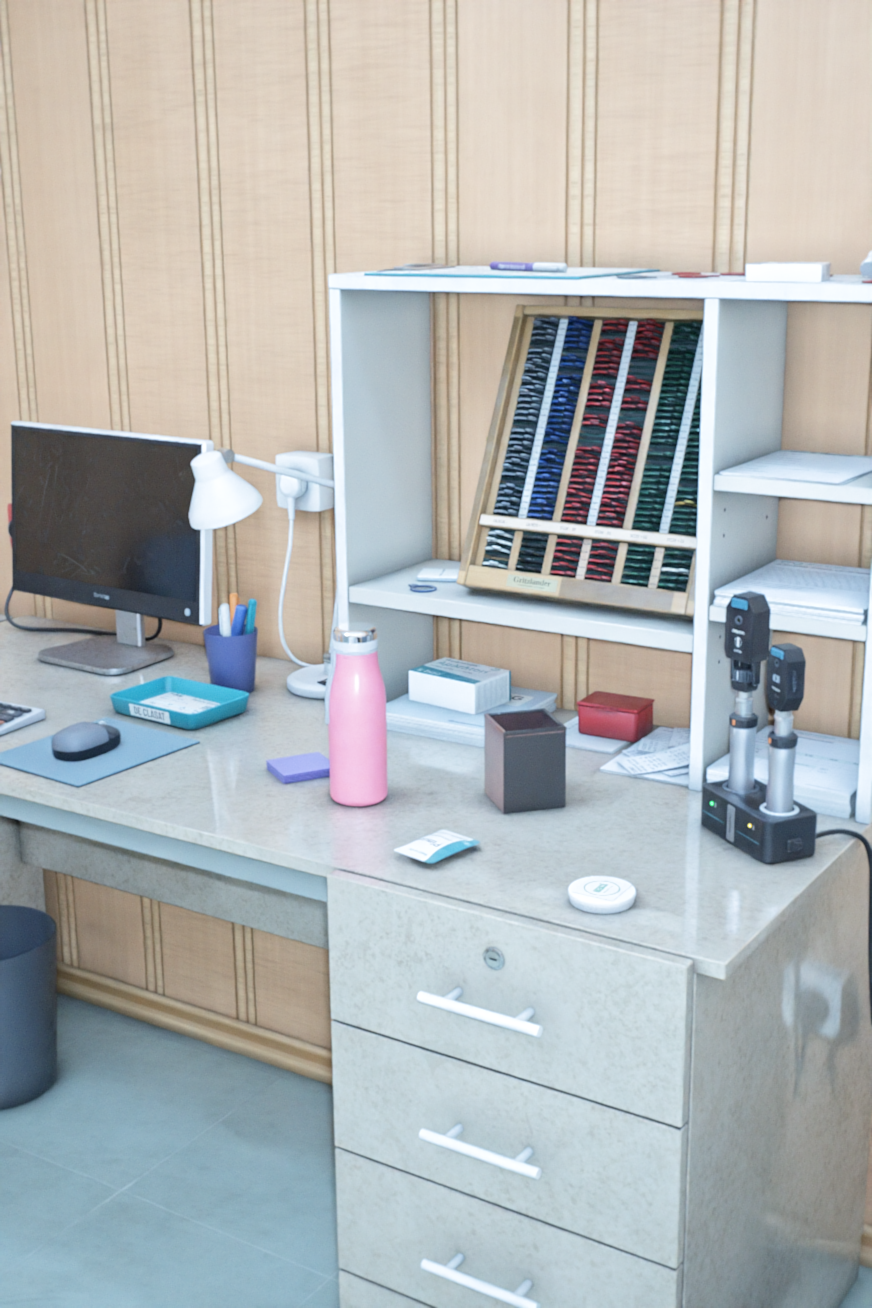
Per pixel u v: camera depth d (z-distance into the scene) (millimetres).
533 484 2197
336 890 1821
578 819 1970
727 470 1959
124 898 3026
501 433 2242
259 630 2696
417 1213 1868
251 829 1949
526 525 2185
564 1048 1700
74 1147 2649
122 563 2617
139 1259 2366
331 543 2576
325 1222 2448
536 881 1793
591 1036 1677
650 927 1677
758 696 2178
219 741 2268
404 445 2357
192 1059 2916
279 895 2686
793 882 1783
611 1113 1686
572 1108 1712
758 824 1827
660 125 2124
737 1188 1811
